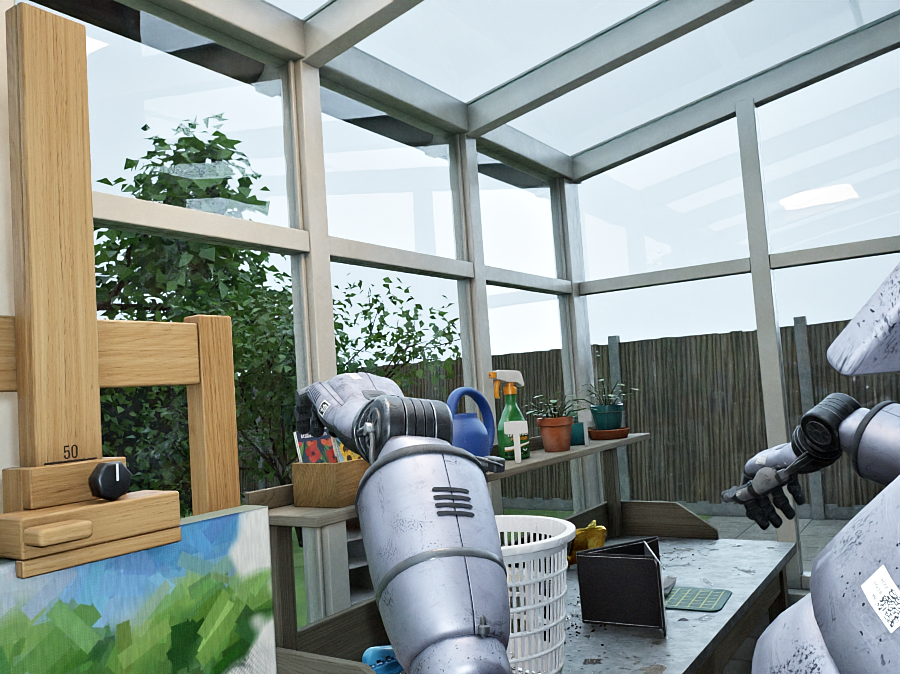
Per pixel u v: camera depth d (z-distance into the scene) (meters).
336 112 1.894
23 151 0.698
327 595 1.537
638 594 1.561
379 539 0.732
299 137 1.601
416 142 2.168
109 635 0.677
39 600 0.630
